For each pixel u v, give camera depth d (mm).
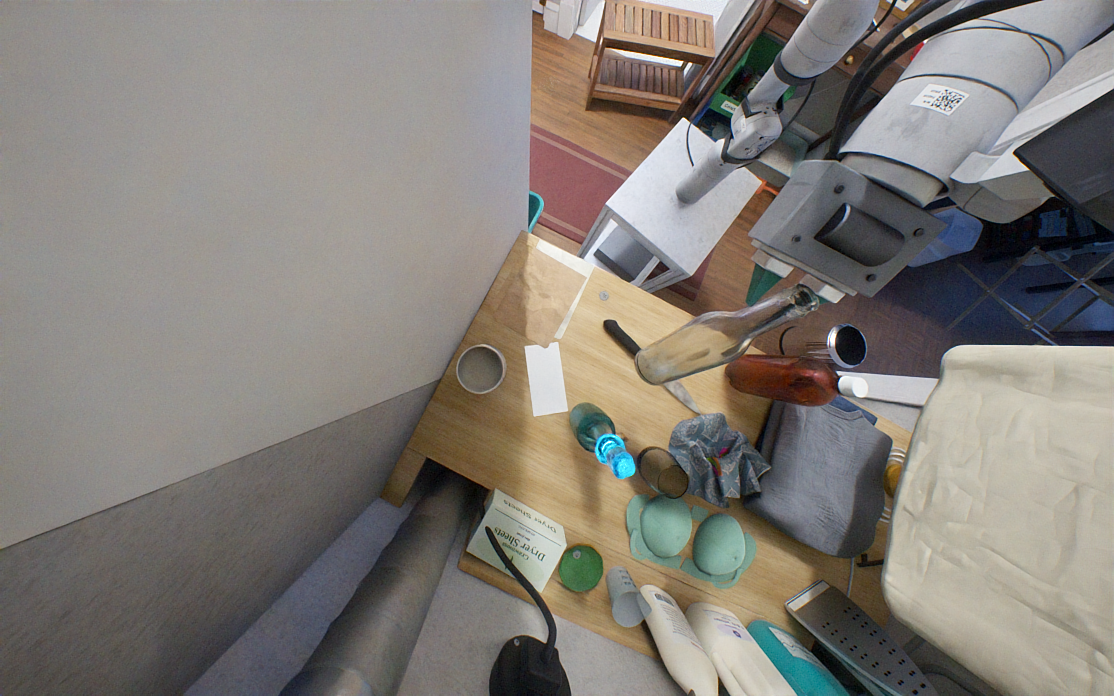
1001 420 332
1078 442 262
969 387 386
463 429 599
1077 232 1847
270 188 119
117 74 66
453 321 497
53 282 71
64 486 90
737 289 1620
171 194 89
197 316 114
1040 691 222
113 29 61
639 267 1343
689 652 427
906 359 1613
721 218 885
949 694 444
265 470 200
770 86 520
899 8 978
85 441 92
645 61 1627
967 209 171
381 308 254
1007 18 119
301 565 344
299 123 117
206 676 230
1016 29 118
